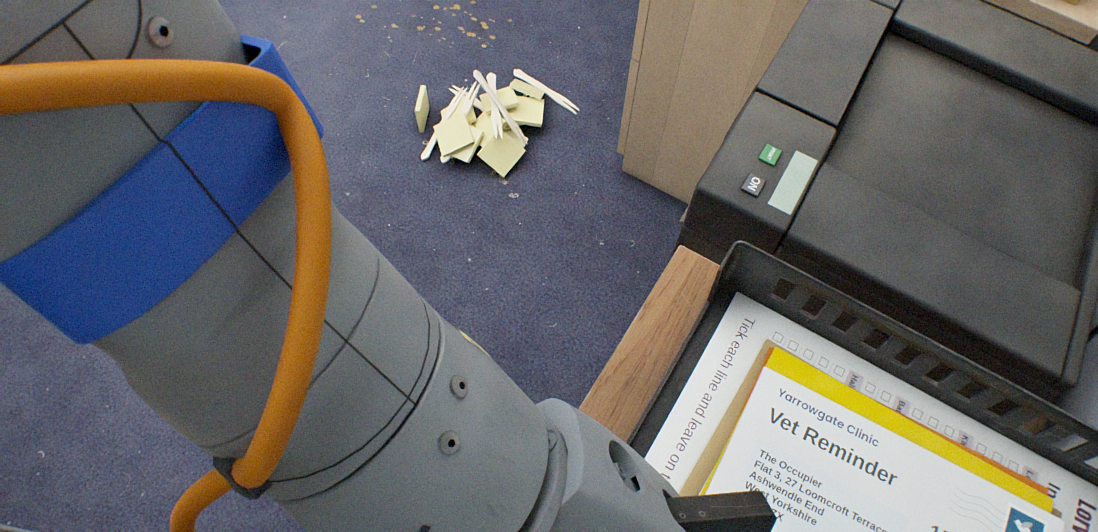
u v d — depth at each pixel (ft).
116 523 3.886
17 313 4.537
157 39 0.395
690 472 1.491
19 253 0.370
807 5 2.434
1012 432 1.502
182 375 0.471
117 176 0.392
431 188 5.021
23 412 4.201
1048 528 1.375
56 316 0.404
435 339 0.617
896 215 2.004
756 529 0.856
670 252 4.766
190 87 0.384
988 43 2.356
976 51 2.336
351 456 0.549
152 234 0.412
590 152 5.173
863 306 1.488
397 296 0.592
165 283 0.429
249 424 0.511
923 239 1.965
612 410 1.579
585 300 4.594
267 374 0.498
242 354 0.482
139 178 0.395
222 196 0.445
